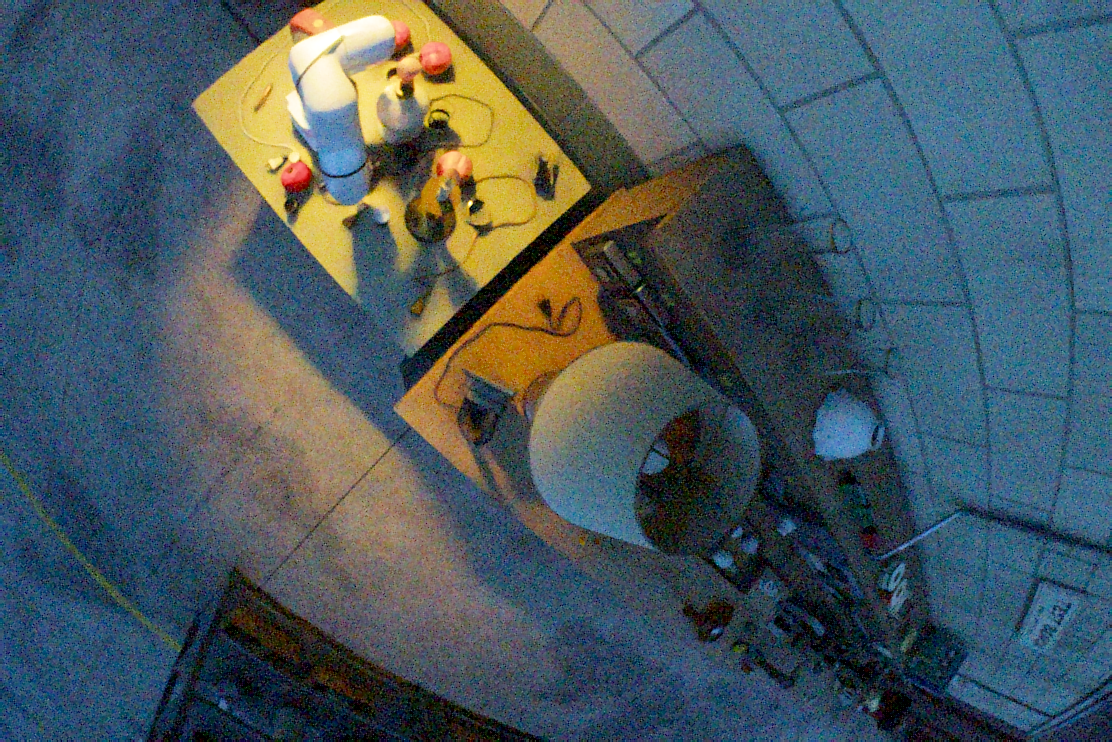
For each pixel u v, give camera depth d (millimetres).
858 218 632
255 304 1571
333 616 1746
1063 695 566
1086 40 125
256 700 1199
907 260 600
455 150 1041
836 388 842
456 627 1964
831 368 830
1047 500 535
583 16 721
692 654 2560
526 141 1100
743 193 711
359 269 988
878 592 1073
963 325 570
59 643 1064
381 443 1795
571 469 616
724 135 734
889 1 324
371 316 1007
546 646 2150
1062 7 128
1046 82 215
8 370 1041
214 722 817
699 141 796
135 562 1365
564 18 757
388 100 828
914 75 375
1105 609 357
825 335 814
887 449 961
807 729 3598
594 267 942
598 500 577
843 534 921
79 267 1218
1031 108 257
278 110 874
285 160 898
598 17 703
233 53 1391
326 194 943
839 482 883
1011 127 301
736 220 708
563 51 846
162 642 1394
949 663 1219
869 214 607
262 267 1569
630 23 665
